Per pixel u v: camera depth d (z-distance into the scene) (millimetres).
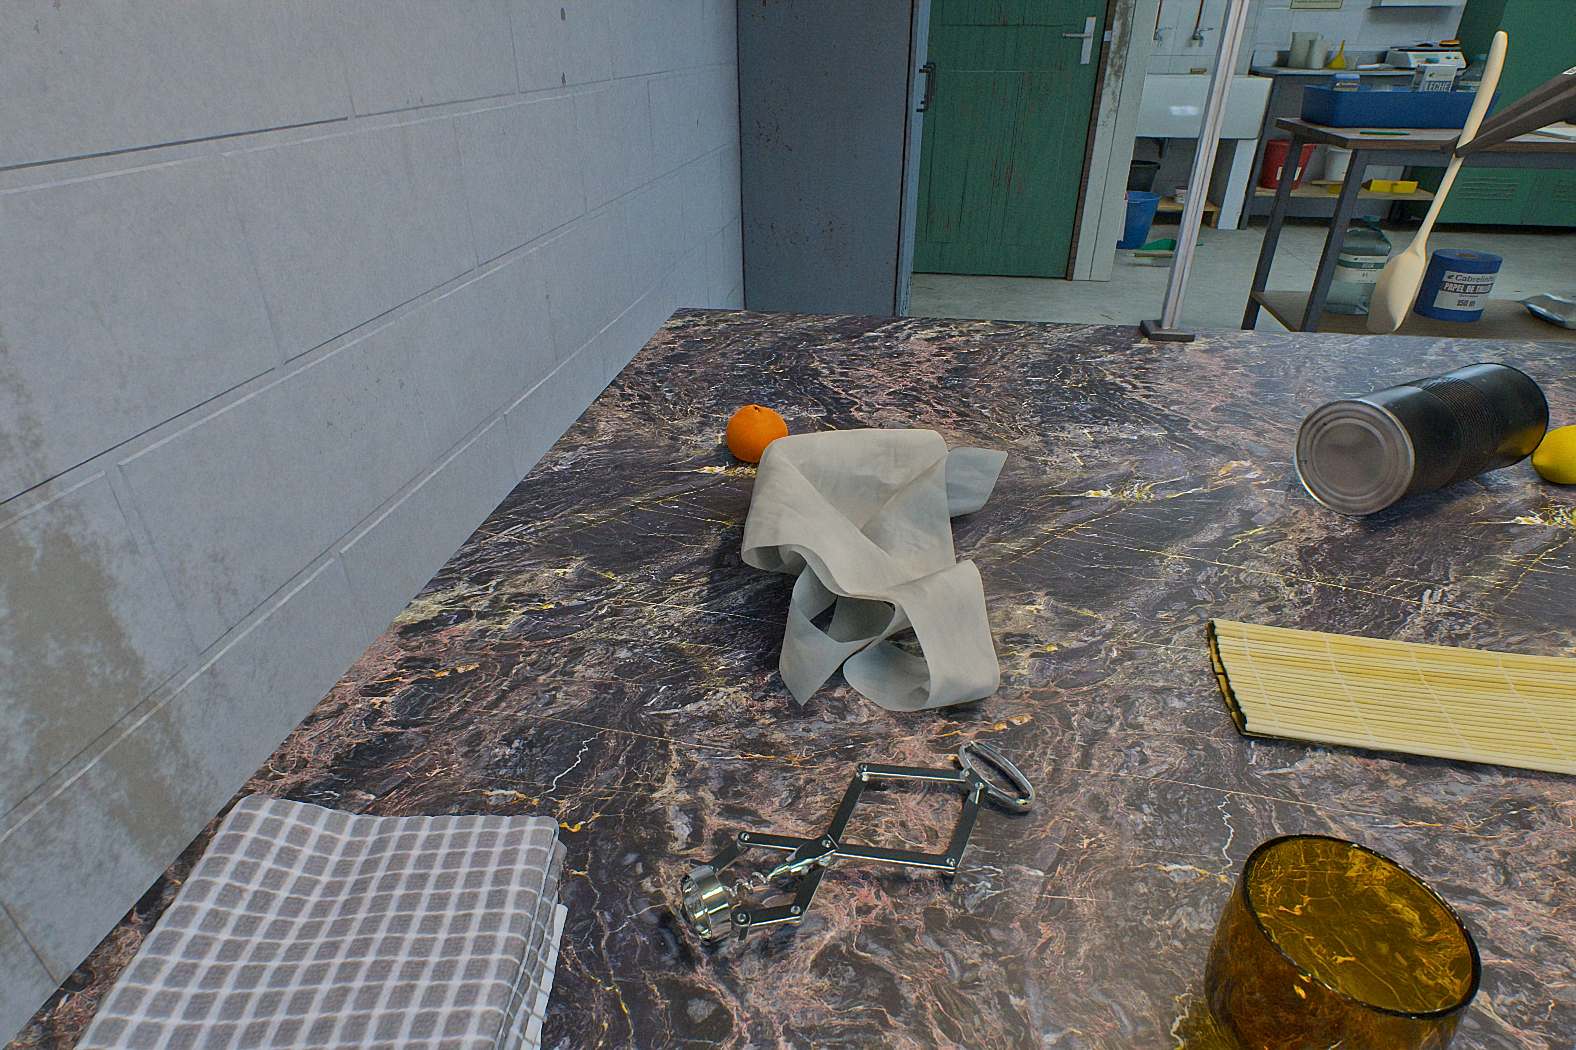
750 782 493
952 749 515
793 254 2728
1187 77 5442
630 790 487
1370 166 5625
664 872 440
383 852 378
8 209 584
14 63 580
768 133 2568
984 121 4073
